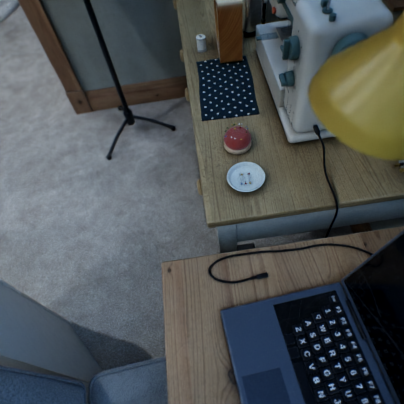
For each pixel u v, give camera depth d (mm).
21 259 1556
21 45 2589
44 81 2305
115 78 1646
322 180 746
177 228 1570
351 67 299
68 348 1079
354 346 542
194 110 910
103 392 808
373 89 286
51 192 1760
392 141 297
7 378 558
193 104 924
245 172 770
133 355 1281
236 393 536
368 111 291
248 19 1024
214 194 752
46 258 1547
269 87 909
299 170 767
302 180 751
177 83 1997
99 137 1953
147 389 797
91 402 805
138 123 1988
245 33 1063
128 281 1448
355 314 564
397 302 483
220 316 605
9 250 1589
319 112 320
